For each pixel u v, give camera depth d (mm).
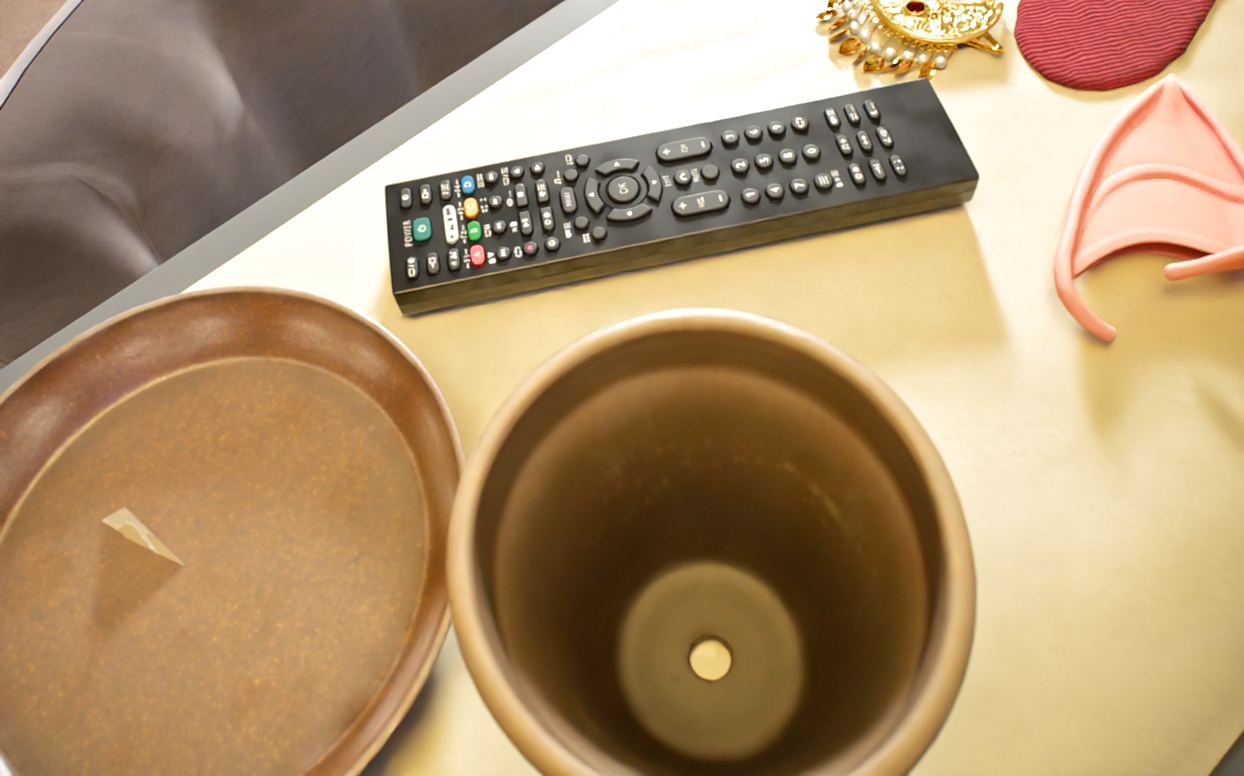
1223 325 359
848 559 278
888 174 387
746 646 308
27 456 368
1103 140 395
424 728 311
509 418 260
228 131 538
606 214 390
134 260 479
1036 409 348
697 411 288
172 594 338
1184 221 370
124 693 321
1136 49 433
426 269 385
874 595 264
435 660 296
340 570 336
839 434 269
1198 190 380
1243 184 375
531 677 244
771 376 276
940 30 444
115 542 351
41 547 353
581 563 296
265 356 386
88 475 367
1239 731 287
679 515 314
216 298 381
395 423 364
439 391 346
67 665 328
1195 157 390
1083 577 315
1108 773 284
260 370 384
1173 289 369
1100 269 377
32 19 1690
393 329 396
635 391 283
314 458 361
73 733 316
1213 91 419
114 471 367
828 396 267
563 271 385
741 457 295
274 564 340
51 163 472
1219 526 319
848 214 386
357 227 427
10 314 453
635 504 306
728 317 270
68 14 522
